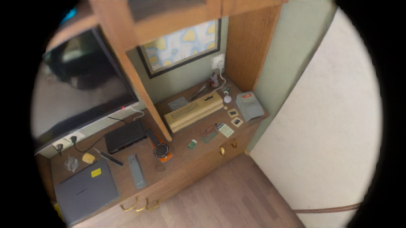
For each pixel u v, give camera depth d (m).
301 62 0.564
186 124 0.821
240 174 1.404
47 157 0.738
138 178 0.682
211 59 0.905
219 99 0.853
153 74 0.753
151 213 1.246
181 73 0.863
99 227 0.873
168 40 0.664
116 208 0.746
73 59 0.406
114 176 0.703
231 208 1.258
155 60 0.705
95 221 0.738
